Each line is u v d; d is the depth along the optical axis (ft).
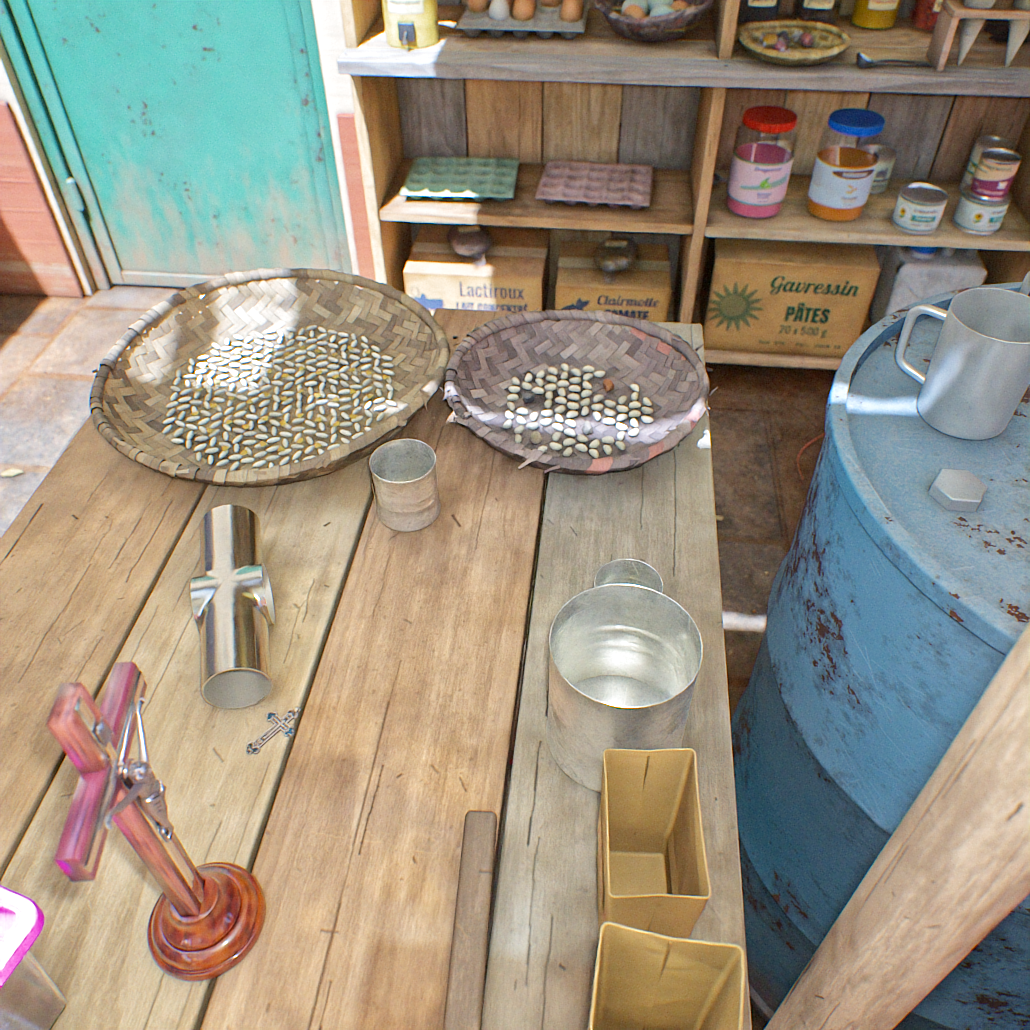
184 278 8.464
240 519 2.496
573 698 1.873
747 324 6.865
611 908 1.534
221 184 7.785
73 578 2.549
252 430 3.006
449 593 2.501
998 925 2.650
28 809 2.047
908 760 2.501
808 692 2.868
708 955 1.348
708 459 2.902
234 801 2.057
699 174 6.132
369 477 2.849
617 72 5.370
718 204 6.504
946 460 2.502
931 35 5.756
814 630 2.765
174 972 1.773
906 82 5.235
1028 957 2.708
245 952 1.807
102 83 7.273
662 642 2.116
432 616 2.443
